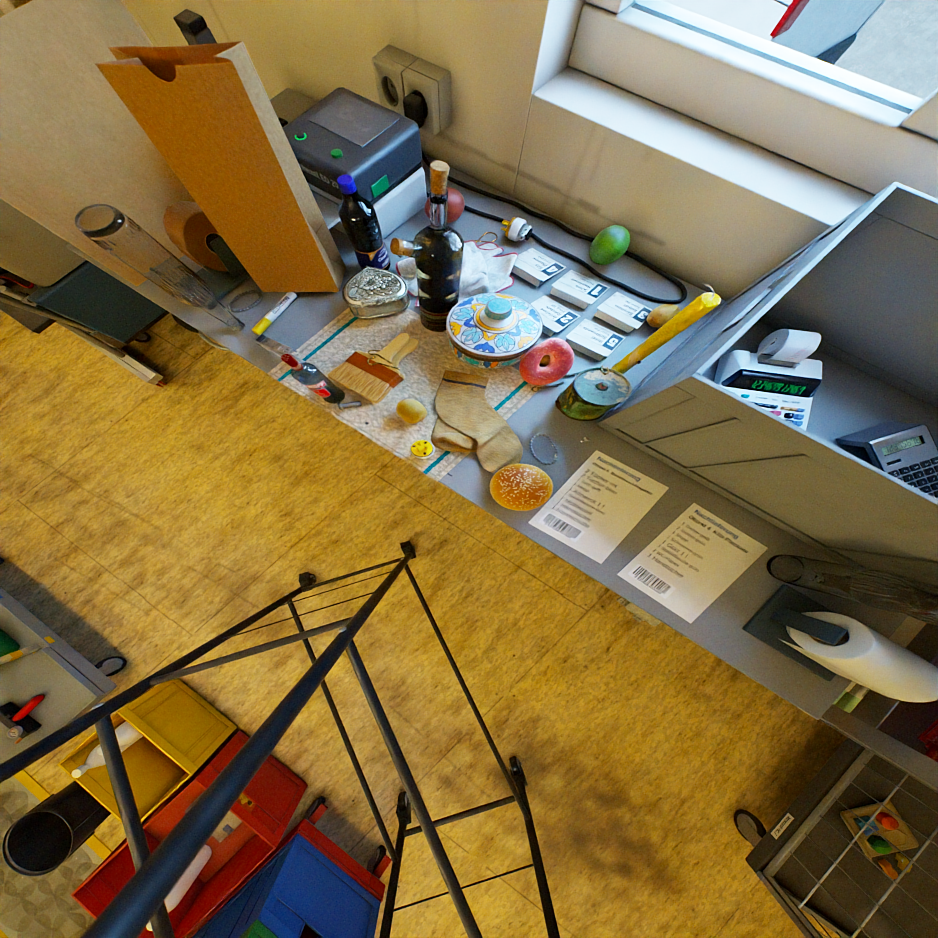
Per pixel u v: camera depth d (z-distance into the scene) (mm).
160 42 760
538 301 549
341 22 505
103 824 1186
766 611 455
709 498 492
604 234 493
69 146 419
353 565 1315
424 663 1243
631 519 490
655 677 1208
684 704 1189
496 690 1218
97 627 1307
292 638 601
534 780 1164
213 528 1360
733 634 459
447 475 512
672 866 1107
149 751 1185
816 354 511
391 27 473
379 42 500
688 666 1210
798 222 414
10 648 1113
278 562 1327
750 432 328
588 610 1255
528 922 1094
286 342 561
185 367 1492
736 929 1072
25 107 378
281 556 1330
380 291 516
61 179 435
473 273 534
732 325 353
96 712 512
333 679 1244
